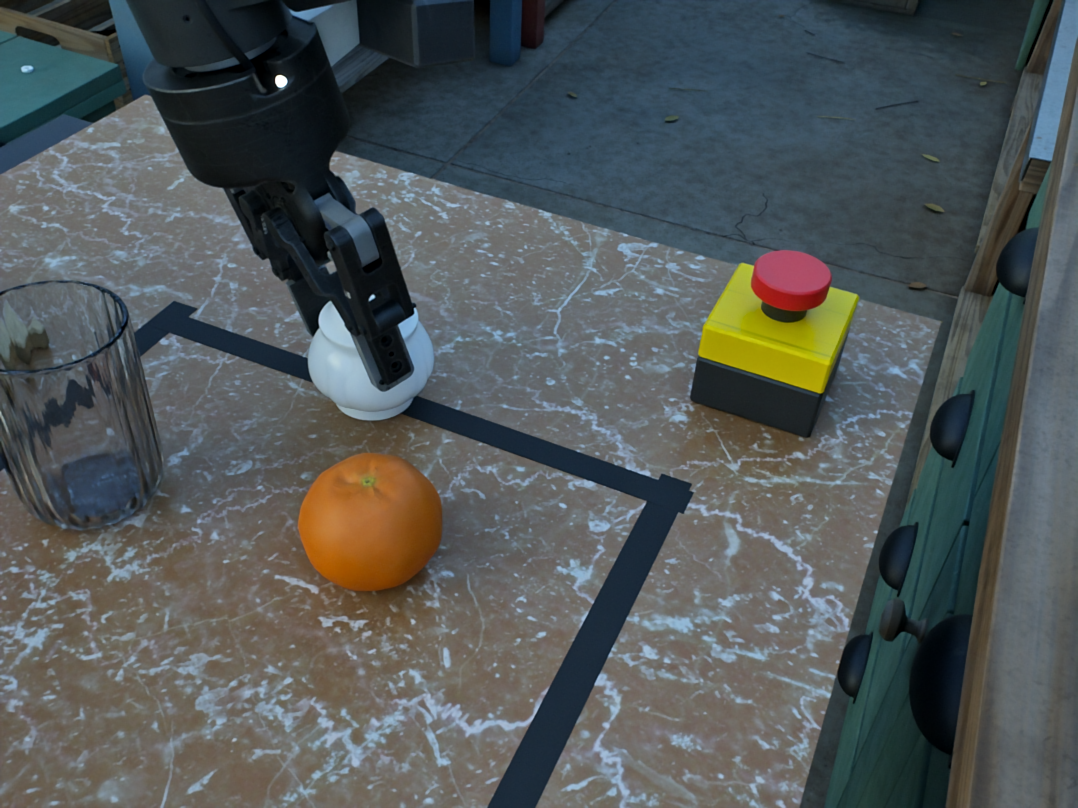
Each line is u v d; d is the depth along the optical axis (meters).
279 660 0.461
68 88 1.507
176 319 0.631
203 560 0.500
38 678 0.451
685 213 2.421
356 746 0.433
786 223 2.409
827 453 0.574
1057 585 0.486
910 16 3.319
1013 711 0.436
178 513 0.520
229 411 0.575
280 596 0.486
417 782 0.423
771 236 2.366
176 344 0.615
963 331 2.070
